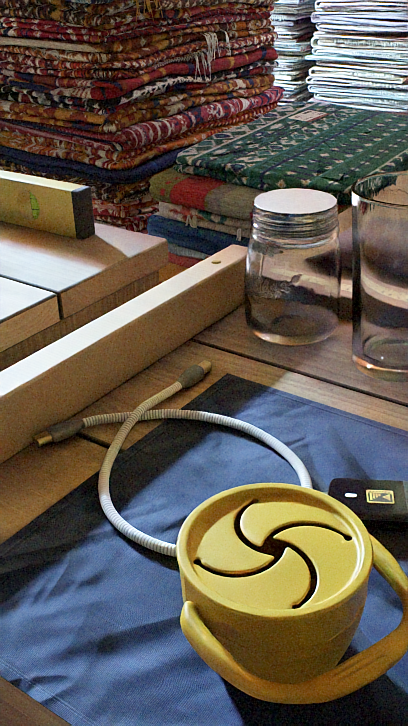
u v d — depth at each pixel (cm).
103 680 38.6
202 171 141.8
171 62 164.1
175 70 164.1
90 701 37.5
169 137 167.5
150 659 39.6
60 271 75.0
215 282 71.2
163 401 61.4
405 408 59.5
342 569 35.5
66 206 81.6
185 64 166.7
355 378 63.7
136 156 159.6
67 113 157.0
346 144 147.5
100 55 148.6
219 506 39.6
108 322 62.6
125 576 44.7
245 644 34.1
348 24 396.1
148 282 83.7
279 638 33.5
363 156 140.8
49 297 70.0
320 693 31.7
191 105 169.8
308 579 35.0
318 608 33.1
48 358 57.6
